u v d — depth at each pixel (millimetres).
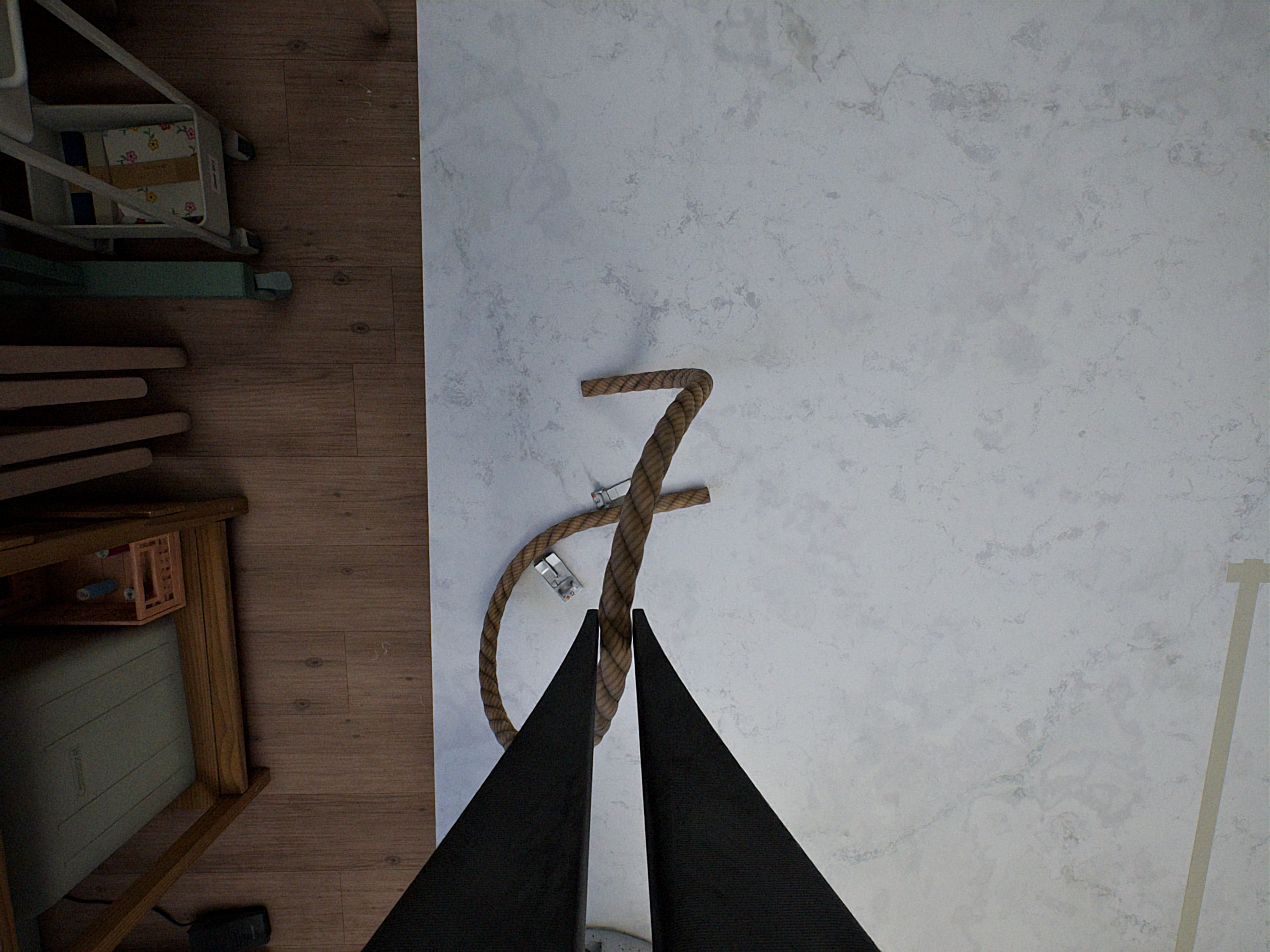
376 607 1105
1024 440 352
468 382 340
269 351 1041
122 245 1004
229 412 1053
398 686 1127
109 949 775
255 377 1046
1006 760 378
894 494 354
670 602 360
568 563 355
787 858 79
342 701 1128
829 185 330
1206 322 345
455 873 77
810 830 382
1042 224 336
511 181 326
